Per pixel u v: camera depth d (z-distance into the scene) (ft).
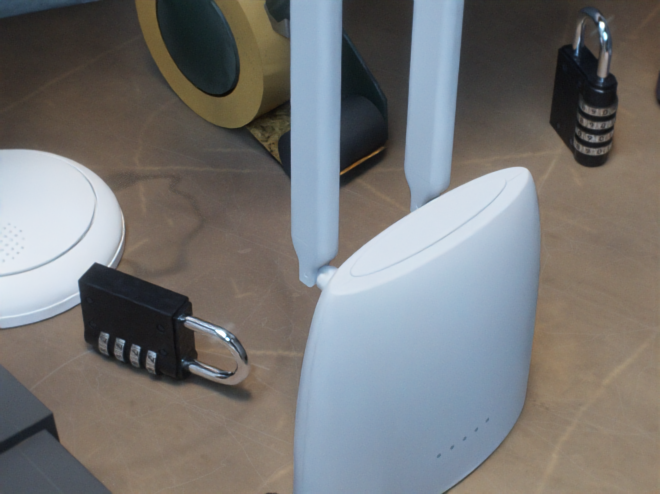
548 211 2.876
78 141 3.027
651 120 3.086
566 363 2.585
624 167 2.974
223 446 2.446
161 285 2.722
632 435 2.467
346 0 3.406
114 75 3.192
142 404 2.512
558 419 2.492
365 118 2.911
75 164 2.850
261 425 2.479
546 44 3.283
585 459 2.430
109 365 2.577
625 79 3.189
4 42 3.279
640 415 2.499
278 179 2.942
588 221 2.855
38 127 3.060
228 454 2.434
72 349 2.604
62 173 2.794
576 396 2.529
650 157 2.997
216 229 2.834
